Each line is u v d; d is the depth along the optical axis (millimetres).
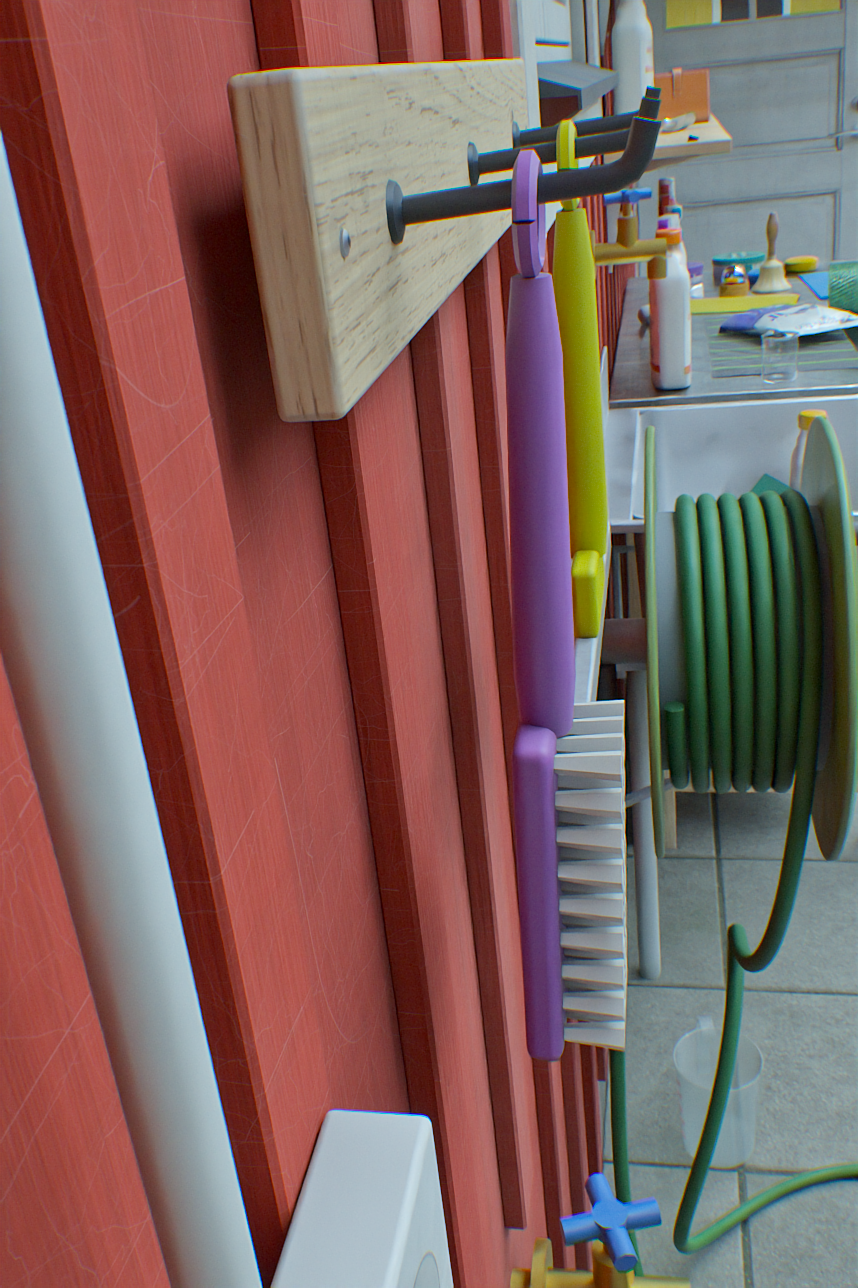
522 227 339
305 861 373
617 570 1946
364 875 443
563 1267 1008
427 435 556
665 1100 1771
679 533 1084
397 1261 291
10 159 207
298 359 299
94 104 215
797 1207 1587
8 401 151
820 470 1096
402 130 377
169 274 246
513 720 800
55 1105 223
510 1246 788
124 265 226
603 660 1179
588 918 445
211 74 311
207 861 264
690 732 1064
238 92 275
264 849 294
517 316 361
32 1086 215
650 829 1887
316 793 386
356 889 432
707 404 1860
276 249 288
